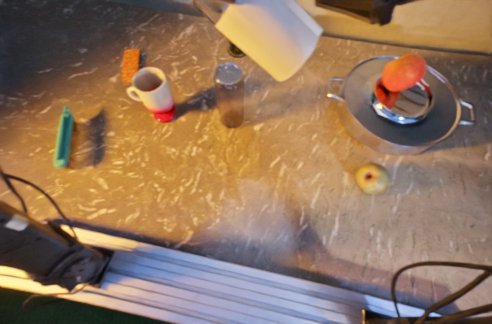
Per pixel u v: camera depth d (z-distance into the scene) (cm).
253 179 56.7
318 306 43.2
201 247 50.7
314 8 76.8
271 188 55.8
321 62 71.1
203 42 73.9
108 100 65.1
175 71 69.3
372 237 51.7
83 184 55.8
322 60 71.5
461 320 24.2
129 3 88.4
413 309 43.2
